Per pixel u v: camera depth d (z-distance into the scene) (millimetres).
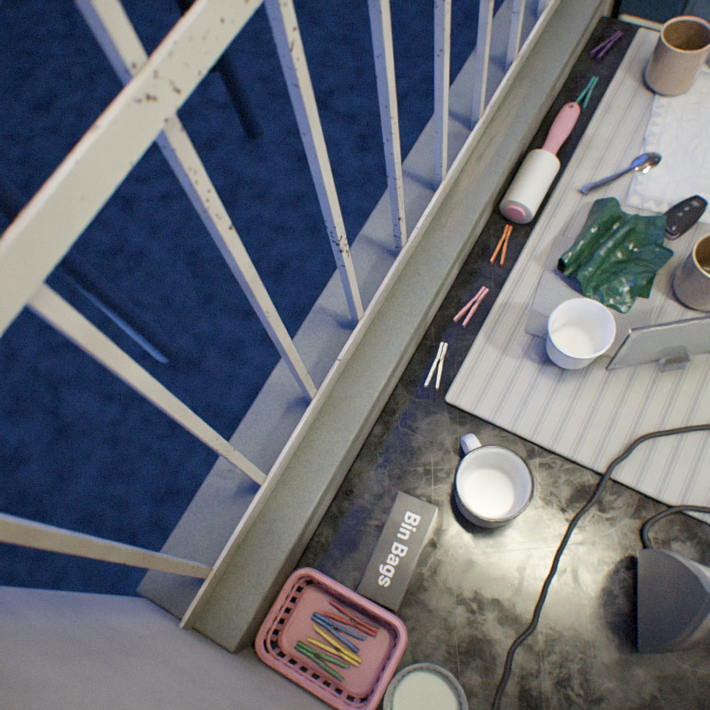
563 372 857
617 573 767
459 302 926
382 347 801
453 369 888
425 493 828
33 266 295
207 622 700
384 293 813
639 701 715
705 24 943
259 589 708
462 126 918
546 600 764
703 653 725
